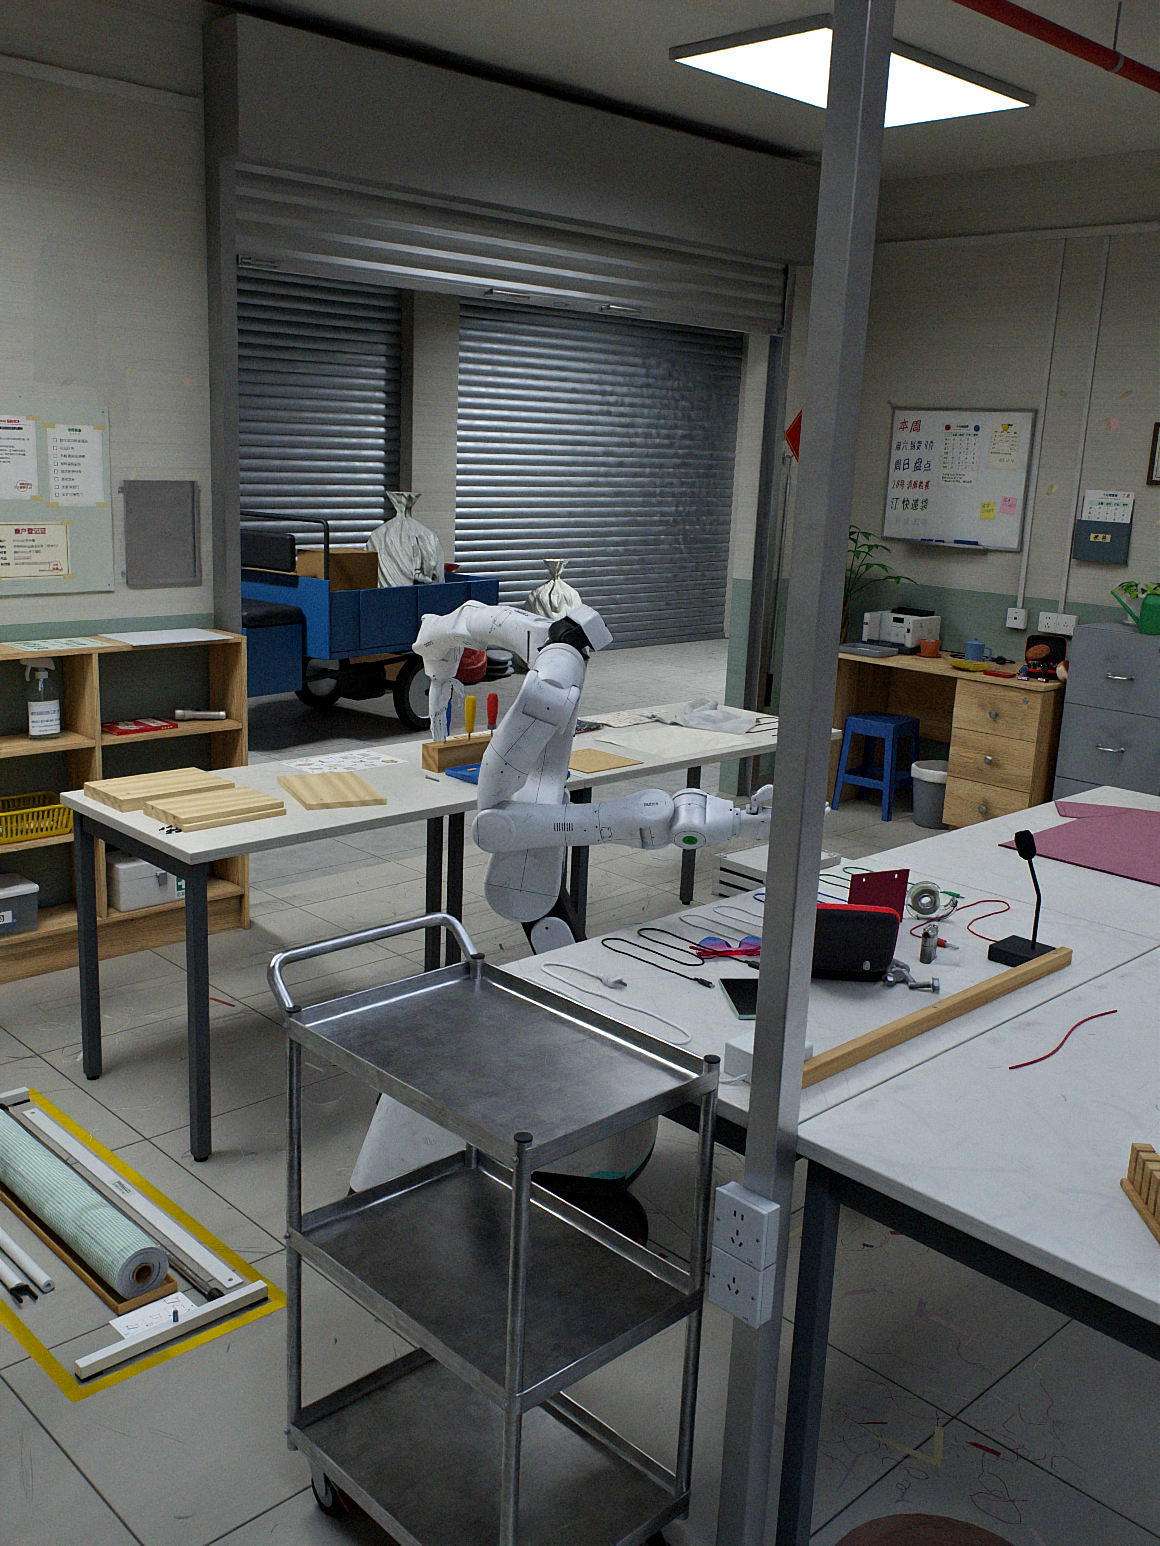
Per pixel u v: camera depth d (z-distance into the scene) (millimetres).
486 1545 2018
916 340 6635
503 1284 2056
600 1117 1849
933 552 6715
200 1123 3236
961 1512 2289
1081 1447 2451
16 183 4002
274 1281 2822
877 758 6995
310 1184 3188
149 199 4276
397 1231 2180
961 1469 2384
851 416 1674
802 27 4197
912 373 6673
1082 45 3804
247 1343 2629
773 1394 1988
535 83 5092
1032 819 3627
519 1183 1713
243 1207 3084
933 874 3116
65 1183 2947
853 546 7034
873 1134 1920
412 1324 1920
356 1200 2232
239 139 4226
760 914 2800
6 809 4304
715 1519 2250
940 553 6689
